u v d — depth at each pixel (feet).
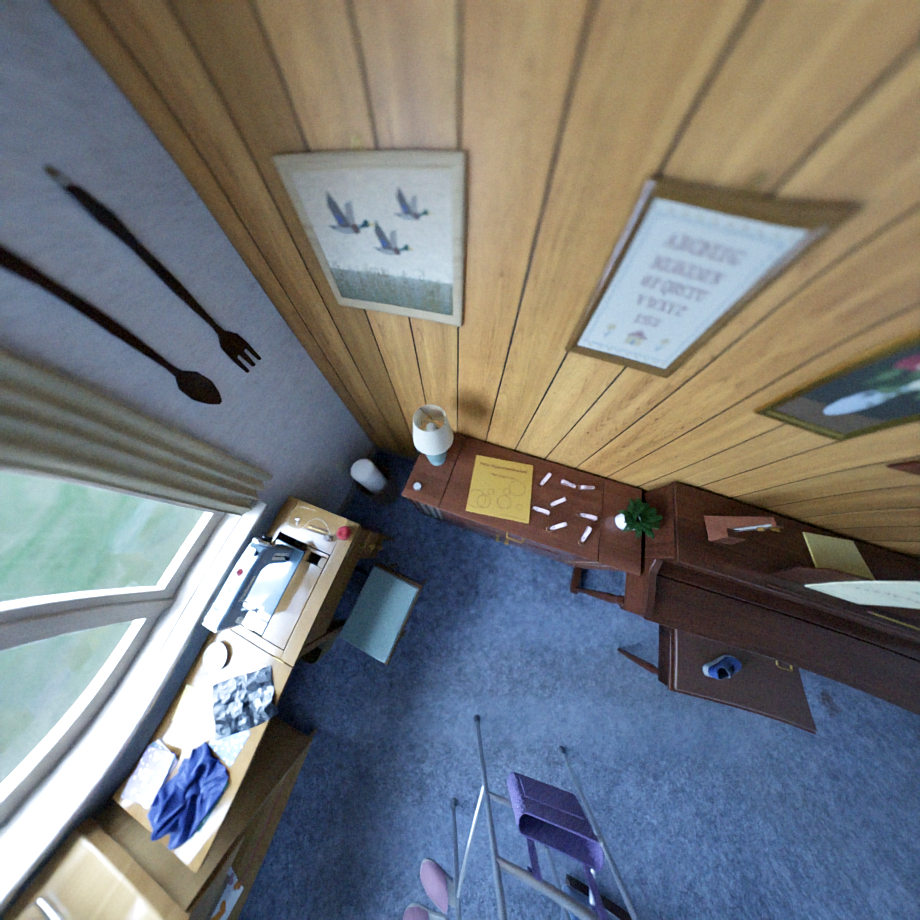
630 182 1.023
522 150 1.056
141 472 1.919
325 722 4.137
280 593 3.030
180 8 0.967
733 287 1.200
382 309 2.279
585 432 2.994
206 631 3.058
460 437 4.152
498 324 2.070
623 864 3.204
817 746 3.727
